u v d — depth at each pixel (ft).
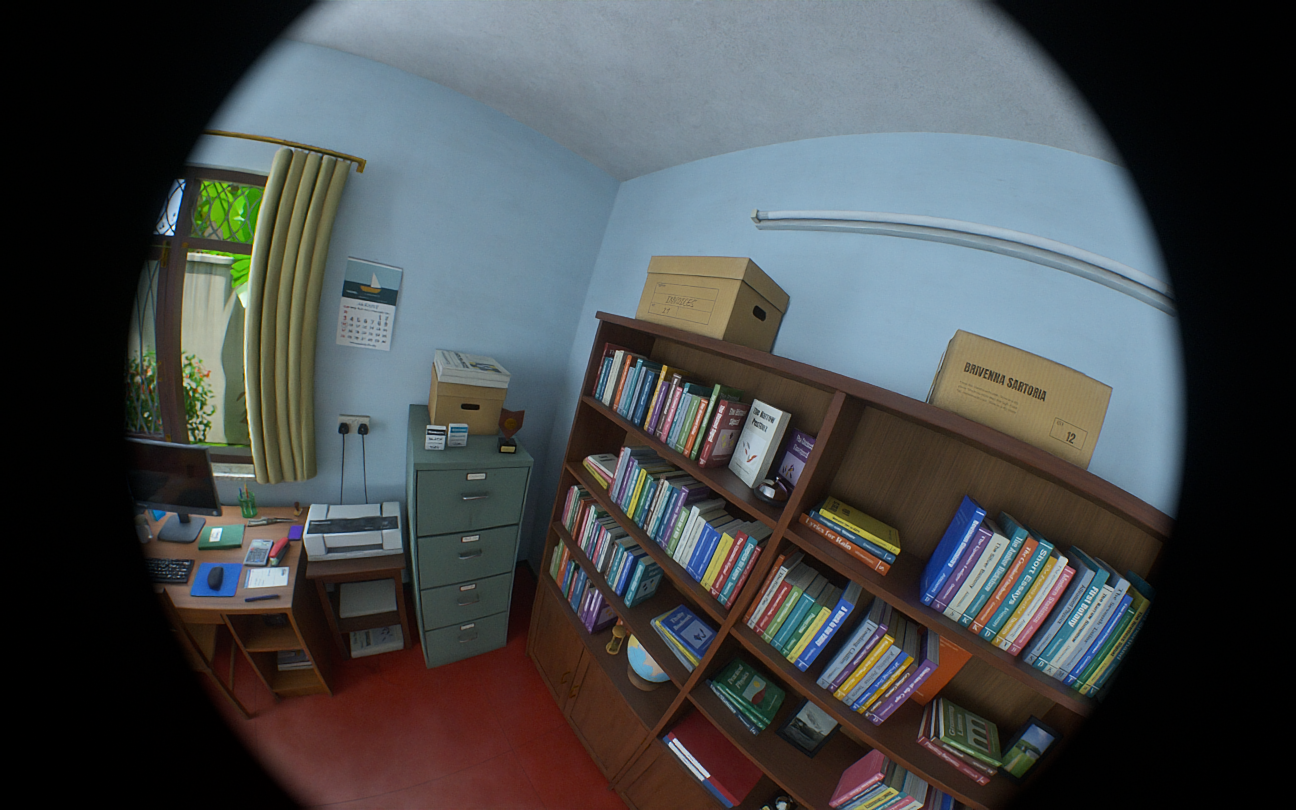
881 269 2.358
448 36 1.945
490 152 3.775
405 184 3.232
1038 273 1.428
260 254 2.052
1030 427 1.090
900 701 1.327
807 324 2.857
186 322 3.717
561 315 5.693
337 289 3.162
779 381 2.992
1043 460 0.939
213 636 1.436
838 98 2.058
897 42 1.207
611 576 3.420
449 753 2.843
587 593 3.784
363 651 3.529
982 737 1.001
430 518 3.378
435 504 3.374
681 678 2.504
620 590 3.321
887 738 1.272
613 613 3.893
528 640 4.895
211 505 1.972
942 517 1.903
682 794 2.252
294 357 2.765
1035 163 1.258
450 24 1.765
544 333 5.602
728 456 2.847
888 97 1.772
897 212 2.220
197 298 3.827
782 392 2.963
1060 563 0.875
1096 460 1.117
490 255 4.456
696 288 2.666
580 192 4.970
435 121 3.076
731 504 3.287
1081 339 1.217
